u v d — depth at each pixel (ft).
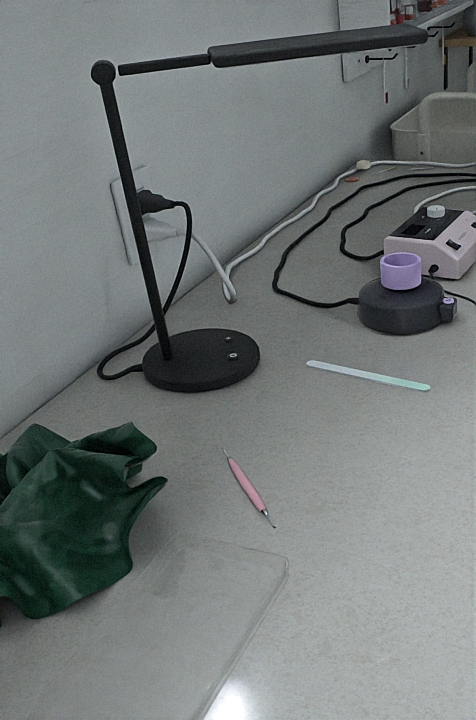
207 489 2.332
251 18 3.604
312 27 4.152
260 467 2.396
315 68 4.273
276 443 2.493
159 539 2.165
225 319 3.280
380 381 2.726
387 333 3.028
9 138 2.483
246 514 2.217
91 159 2.841
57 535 2.031
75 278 2.889
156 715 1.676
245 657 1.787
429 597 1.881
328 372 2.829
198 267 3.612
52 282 2.786
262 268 3.695
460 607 1.843
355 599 1.902
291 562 2.035
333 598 1.913
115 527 2.158
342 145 4.782
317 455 2.416
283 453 2.444
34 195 2.628
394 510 2.163
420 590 1.903
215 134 3.526
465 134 4.859
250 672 1.749
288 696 1.683
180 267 3.077
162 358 2.937
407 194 4.369
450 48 6.341
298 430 2.541
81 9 2.645
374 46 2.288
